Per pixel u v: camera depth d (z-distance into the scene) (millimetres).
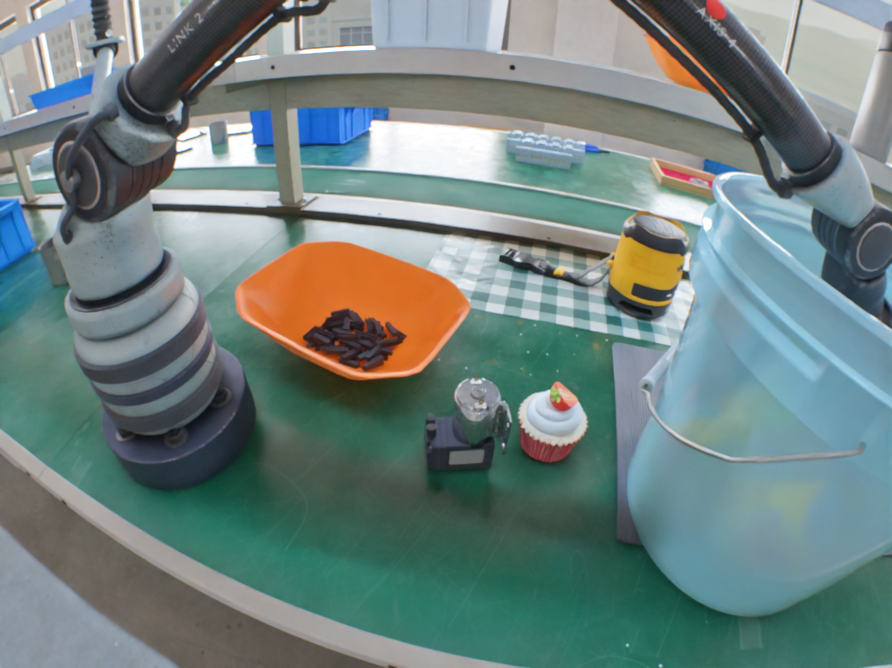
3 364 459
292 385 484
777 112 145
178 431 349
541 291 662
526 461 419
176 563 298
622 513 366
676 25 139
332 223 829
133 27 3603
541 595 310
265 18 173
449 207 884
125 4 3358
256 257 717
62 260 244
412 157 1221
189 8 155
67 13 624
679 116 593
